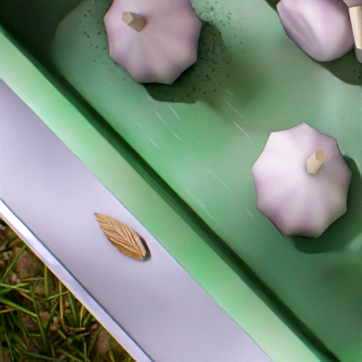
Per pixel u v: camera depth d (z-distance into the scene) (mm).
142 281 377
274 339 321
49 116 334
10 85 335
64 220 380
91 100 389
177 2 374
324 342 372
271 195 360
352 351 372
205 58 400
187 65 382
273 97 399
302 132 370
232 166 389
